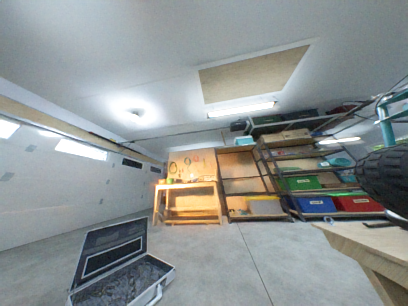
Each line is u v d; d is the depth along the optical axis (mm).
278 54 1316
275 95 1923
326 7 986
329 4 971
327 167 1742
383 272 296
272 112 2381
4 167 1257
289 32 1134
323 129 2588
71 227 1699
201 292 559
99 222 2082
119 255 753
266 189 2097
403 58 1455
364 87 1879
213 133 3134
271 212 1603
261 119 2350
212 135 3249
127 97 1781
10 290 647
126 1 890
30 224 1352
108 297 555
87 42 1114
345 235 367
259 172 2298
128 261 762
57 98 1718
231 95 1863
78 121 2104
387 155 321
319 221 1444
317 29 1125
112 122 2376
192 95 1821
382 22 1104
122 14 954
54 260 930
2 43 1083
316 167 2141
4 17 930
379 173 312
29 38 1061
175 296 547
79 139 1982
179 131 2912
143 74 1449
